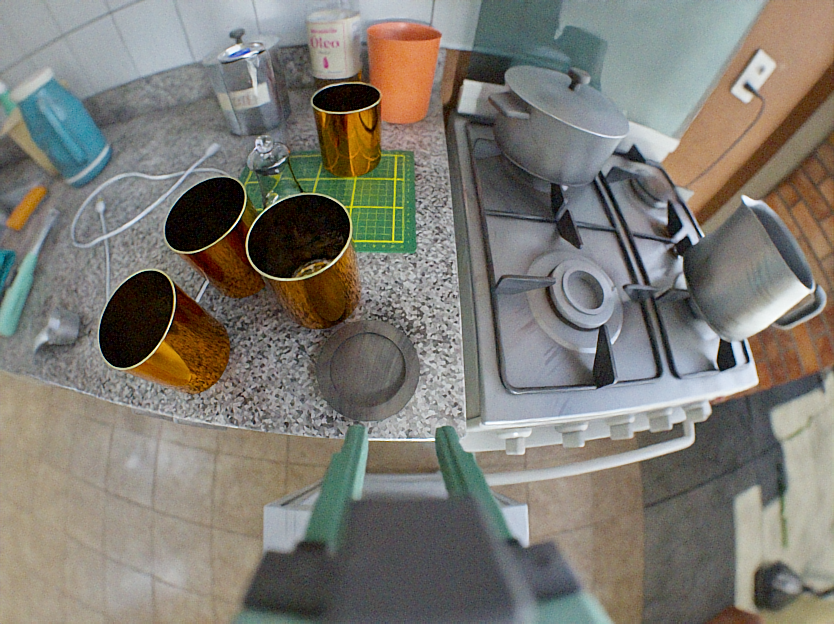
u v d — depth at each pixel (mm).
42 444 728
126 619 509
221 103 339
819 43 189
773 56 265
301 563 56
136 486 790
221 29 341
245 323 264
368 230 320
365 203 337
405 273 304
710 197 678
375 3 348
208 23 324
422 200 351
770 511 874
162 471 844
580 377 298
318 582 51
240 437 961
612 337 320
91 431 834
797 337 511
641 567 819
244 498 865
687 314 348
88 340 230
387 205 339
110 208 314
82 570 543
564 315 317
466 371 349
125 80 360
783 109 352
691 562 805
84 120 277
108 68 322
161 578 646
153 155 369
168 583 645
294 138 392
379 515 53
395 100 382
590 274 336
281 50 395
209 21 321
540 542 65
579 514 936
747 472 995
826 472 944
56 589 450
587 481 996
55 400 839
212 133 395
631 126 462
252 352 253
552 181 369
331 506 92
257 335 261
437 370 264
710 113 444
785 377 541
